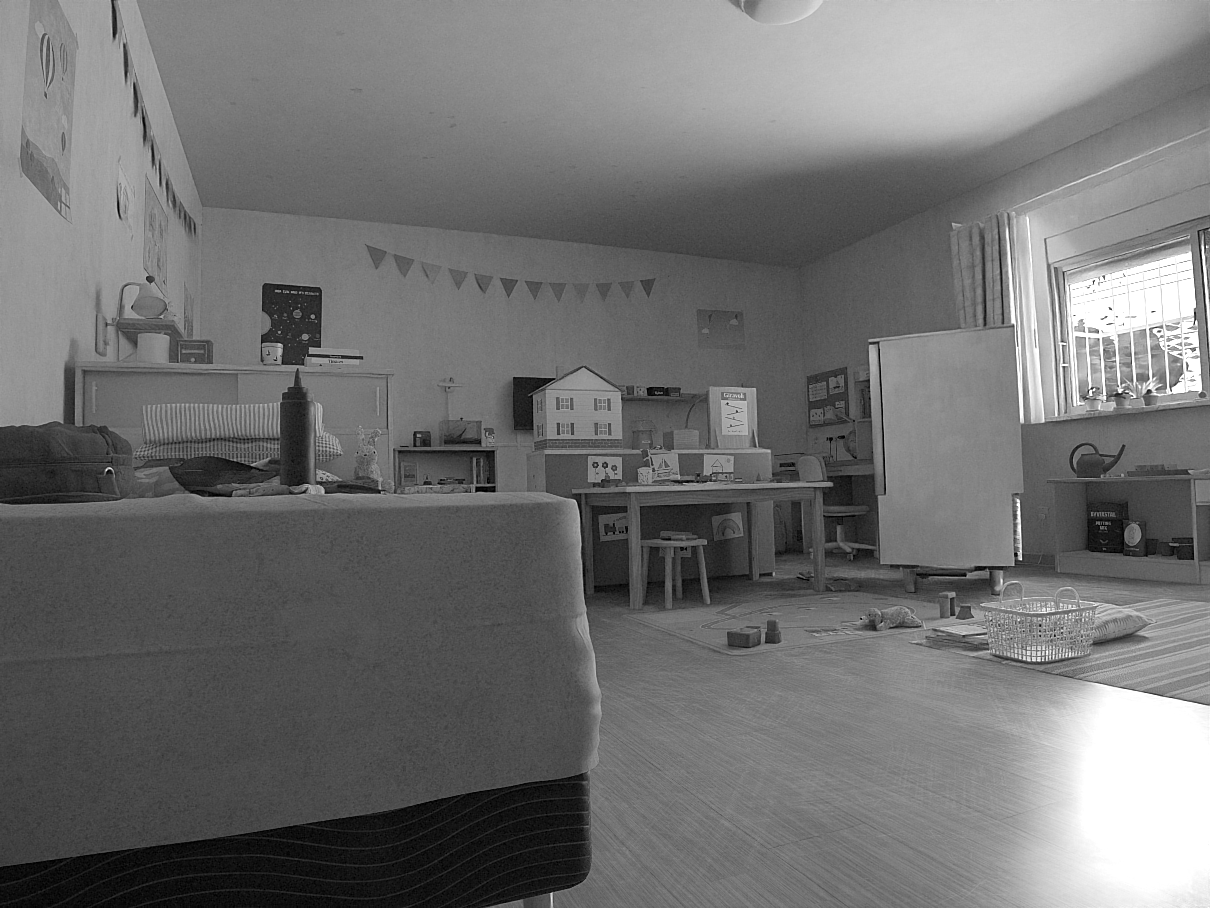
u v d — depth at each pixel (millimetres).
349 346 5547
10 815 575
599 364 6316
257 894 650
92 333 2473
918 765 1431
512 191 5175
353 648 686
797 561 5538
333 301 5517
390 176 4853
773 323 7016
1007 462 3508
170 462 1278
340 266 5548
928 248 5665
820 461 5526
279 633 662
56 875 591
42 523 598
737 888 1008
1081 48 3481
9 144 1707
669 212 5654
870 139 4483
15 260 1771
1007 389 3515
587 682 774
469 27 3293
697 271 6727
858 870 1041
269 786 654
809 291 7036
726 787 1365
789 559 5711
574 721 757
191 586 636
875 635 2697
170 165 3904
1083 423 4516
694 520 4442
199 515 644
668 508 4380
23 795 579
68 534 603
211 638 640
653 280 6536
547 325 6155
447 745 715
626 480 4286
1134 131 4156
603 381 4289
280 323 5366
